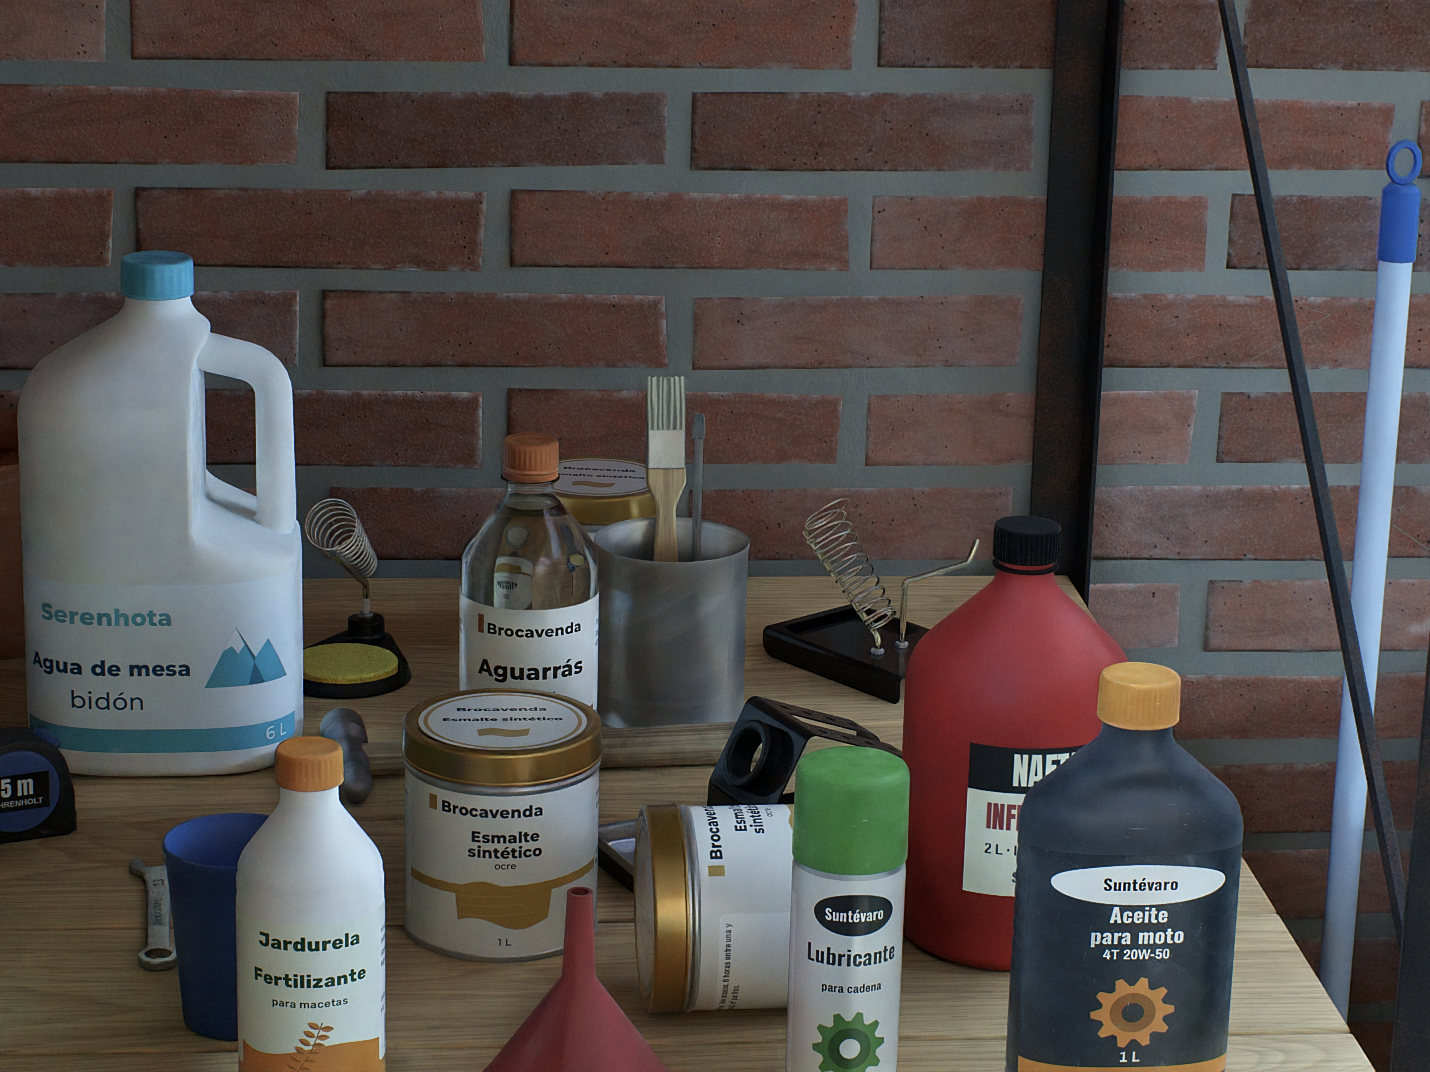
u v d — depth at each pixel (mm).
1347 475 2591
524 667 1994
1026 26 2466
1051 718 1837
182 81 2427
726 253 2495
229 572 2095
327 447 2511
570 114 2457
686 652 2204
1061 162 2484
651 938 1781
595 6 2435
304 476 2519
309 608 2454
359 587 2503
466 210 2469
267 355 2126
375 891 1655
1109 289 2532
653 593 2191
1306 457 1886
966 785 1855
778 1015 1825
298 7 2417
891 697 2293
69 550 2084
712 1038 1797
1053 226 2497
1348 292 2549
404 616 2442
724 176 2481
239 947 1662
